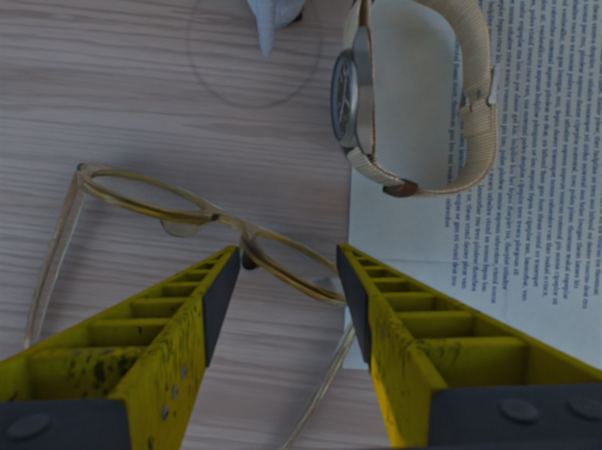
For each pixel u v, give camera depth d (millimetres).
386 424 89
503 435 50
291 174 194
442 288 194
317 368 198
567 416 53
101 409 56
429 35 189
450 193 167
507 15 188
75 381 73
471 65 179
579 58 189
